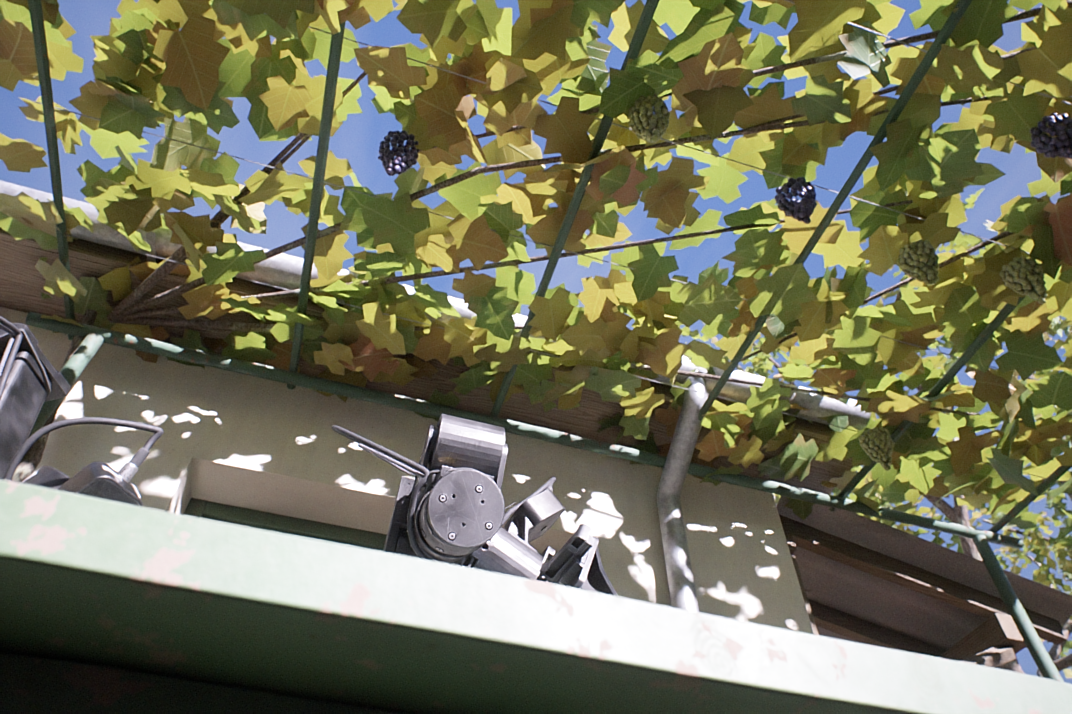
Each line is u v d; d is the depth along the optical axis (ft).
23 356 2.421
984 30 5.636
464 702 1.083
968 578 9.417
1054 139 5.763
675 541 7.916
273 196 6.839
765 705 1.078
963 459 8.407
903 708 1.092
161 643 0.988
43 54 5.846
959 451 8.403
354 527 7.926
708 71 5.772
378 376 8.129
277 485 7.500
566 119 6.123
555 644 0.997
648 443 9.000
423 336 8.076
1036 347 7.479
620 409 8.736
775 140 6.645
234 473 7.390
